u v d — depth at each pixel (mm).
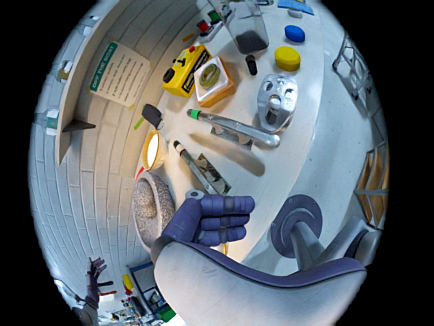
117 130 386
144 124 465
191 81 298
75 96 134
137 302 583
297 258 367
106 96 275
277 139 135
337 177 539
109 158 403
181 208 74
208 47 322
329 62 436
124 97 342
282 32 155
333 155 577
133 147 472
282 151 175
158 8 178
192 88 314
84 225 344
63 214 196
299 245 412
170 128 373
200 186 271
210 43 320
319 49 94
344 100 417
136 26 186
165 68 394
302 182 765
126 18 125
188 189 293
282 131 176
